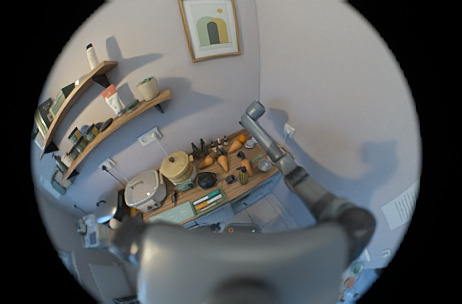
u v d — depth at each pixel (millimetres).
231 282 63
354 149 315
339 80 253
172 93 524
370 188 241
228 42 430
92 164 444
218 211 785
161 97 384
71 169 234
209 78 562
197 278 68
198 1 183
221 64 527
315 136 530
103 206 462
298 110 564
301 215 934
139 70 346
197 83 553
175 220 591
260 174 737
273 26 324
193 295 53
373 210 205
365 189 273
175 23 255
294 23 226
